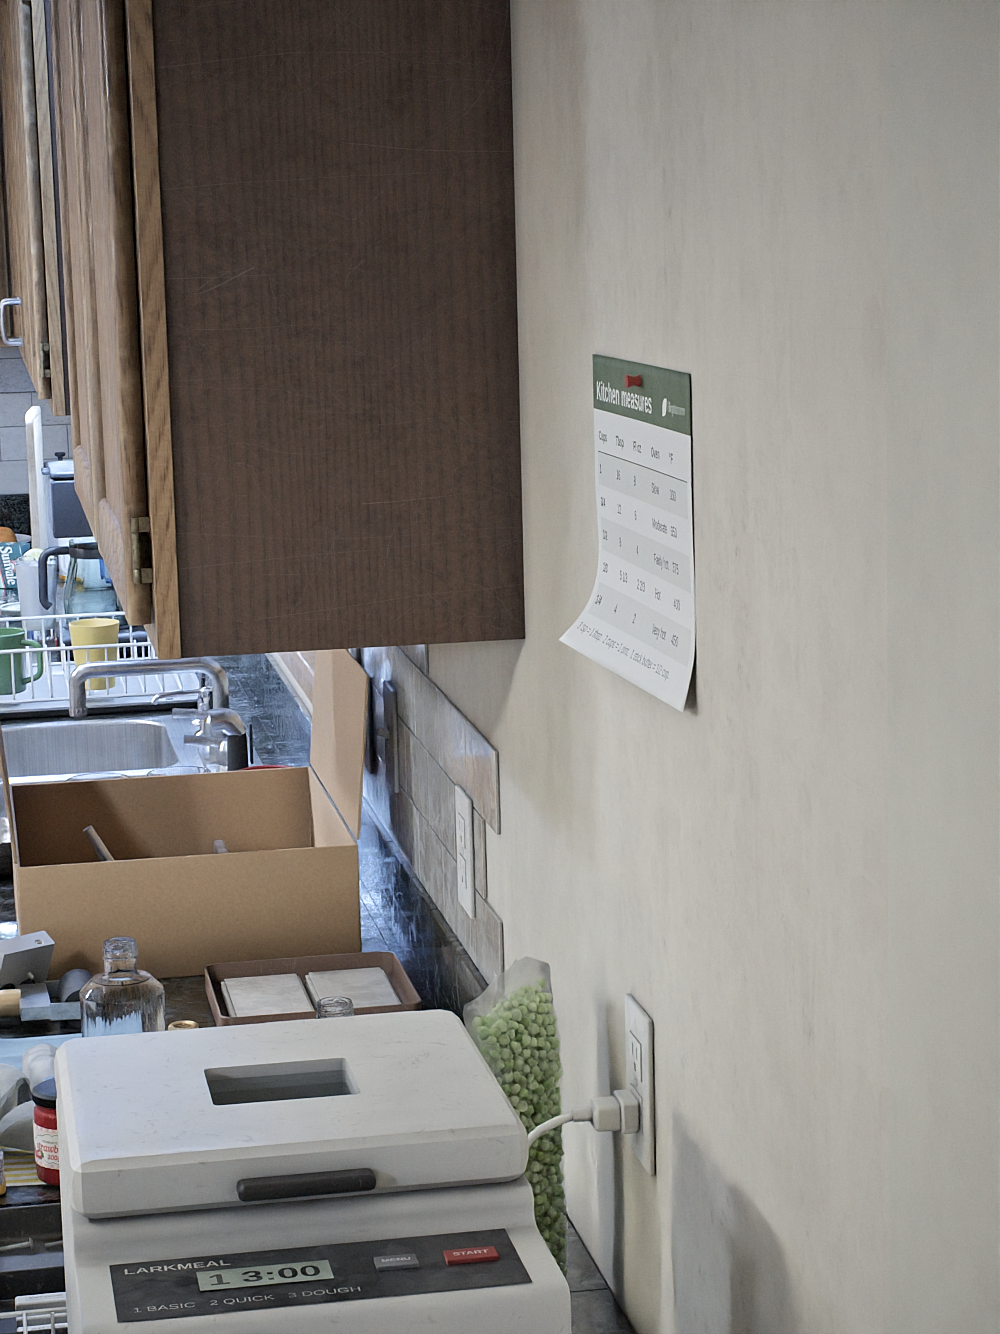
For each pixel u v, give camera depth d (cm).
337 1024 192.3
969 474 133.8
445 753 286.2
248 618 239.0
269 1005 293.5
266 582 238.8
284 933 312.2
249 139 232.6
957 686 137.1
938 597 139.1
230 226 233.5
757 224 166.5
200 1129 172.3
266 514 237.9
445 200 236.3
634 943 208.9
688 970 193.2
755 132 165.9
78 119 275.5
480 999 212.7
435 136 235.3
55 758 449.2
